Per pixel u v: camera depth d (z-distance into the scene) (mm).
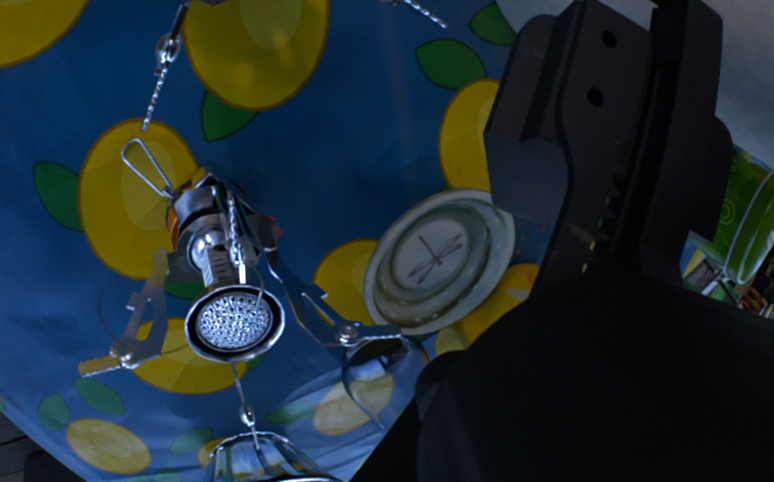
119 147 163
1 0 101
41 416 209
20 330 177
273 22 165
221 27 157
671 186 62
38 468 1020
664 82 69
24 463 1092
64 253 172
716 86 60
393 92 207
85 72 139
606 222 78
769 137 99
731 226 271
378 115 210
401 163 230
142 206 182
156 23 144
